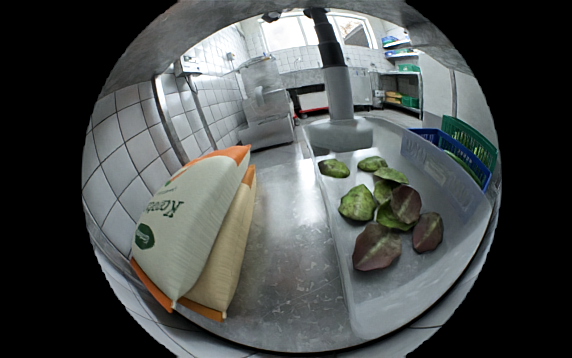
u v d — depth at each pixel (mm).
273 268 220
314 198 355
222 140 980
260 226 315
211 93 807
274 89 1121
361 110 2182
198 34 162
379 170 367
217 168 262
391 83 2037
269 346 81
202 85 676
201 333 81
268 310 147
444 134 273
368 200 284
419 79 930
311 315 131
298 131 1593
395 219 226
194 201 181
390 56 1422
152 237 113
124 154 181
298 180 436
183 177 244
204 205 188
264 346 80
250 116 1239
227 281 165
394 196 244
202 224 174
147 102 256
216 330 95
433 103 513
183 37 126
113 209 110
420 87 1010
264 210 359
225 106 1047
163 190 223
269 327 117
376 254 185
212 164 270
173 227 134
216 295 133
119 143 147
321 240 251
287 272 209
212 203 211
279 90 1092
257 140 1034
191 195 188
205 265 166
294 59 1957
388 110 2049
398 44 960
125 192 185
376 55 1650
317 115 2266
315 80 1751
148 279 74
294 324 120
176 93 442
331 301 145
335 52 419
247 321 126
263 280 200
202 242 162
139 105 212
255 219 338
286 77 1724
